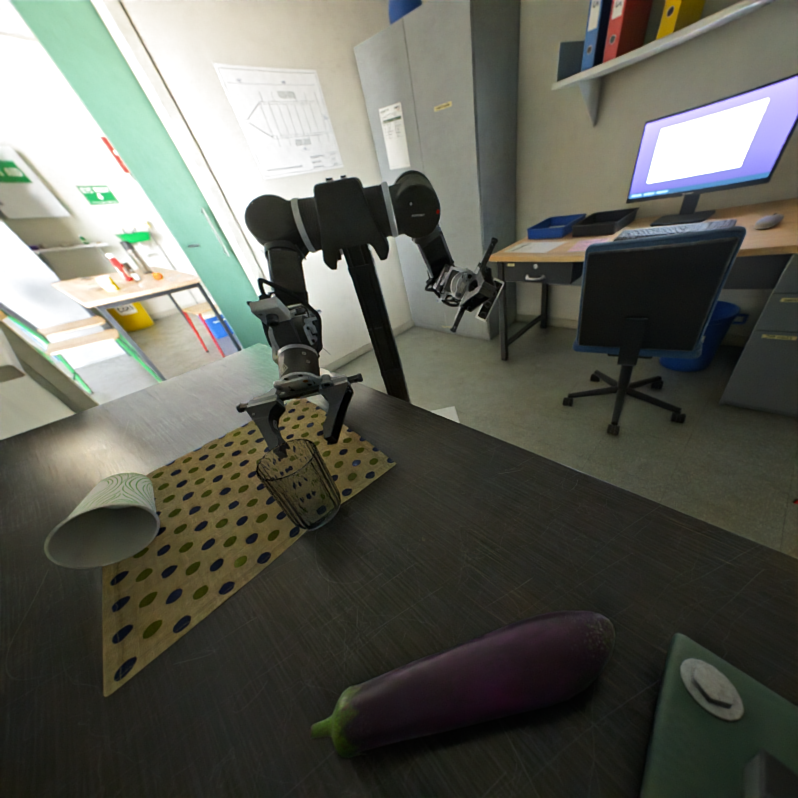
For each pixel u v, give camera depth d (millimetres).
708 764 223
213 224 2084
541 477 428
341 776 255
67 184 4227
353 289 2741
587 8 1876
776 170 1748
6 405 1043
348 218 715
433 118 2147
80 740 307
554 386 2119
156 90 1741
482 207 2251
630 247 1228
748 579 312
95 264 4483
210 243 2095
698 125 1691
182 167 1942
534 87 2136
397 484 457
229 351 3554
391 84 2222
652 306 1295
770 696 242
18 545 493
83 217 4343
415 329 3269
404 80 2157
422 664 261
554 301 2713
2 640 390
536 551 352
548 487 414
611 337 1437
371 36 2376
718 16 1467
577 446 1675
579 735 251
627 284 1283
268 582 376
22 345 1657
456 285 647
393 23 2055
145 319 4644
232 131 1960
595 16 1654
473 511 403
